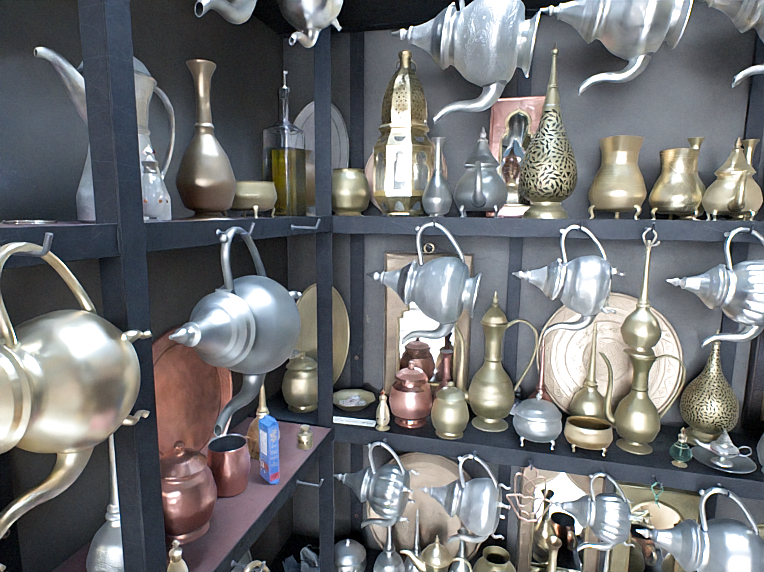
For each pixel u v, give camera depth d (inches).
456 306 34.31
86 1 16.68
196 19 34.45
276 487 32.70
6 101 21.92
